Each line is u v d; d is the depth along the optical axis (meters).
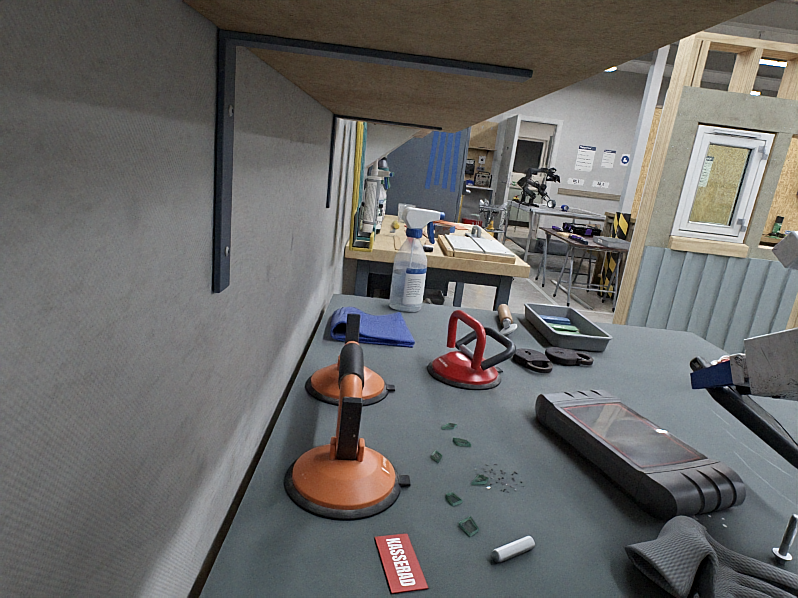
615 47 0.259
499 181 8.601
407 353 0.878
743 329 3.417
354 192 1.213
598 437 0.592
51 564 0.211
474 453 0.595
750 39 2.968
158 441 0.308
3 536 0.180
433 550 0.438
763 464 0.650
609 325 1.205
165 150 0.274
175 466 0.340
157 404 0.300
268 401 0.638
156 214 0.272
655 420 0.737
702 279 3.302
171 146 0.281
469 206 8.880
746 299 3.360
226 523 0.494
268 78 0.470
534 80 0.376
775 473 0.632
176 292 0.310
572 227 5.491
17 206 0.169
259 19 0.291
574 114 8.499
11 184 0.165
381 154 1.611
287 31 0.313
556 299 5.140
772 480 0.615
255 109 0.438
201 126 0.321
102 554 0.253
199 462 0.390
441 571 0.417
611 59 0.285
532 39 0.263
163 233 0.283
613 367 0.931
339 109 0.845
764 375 0.442
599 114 8.505
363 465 0.500
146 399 0.284
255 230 0.483
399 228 2.140
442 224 2.267
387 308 1.125
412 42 0.302
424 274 1.106
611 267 5.302
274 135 0.517
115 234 0.233
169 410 0.319
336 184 1.164
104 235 0.224
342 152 1.222
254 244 0.485
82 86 0.197
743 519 0.533
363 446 0.500
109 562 0.262
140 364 0.272
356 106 0.754
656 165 3.235
